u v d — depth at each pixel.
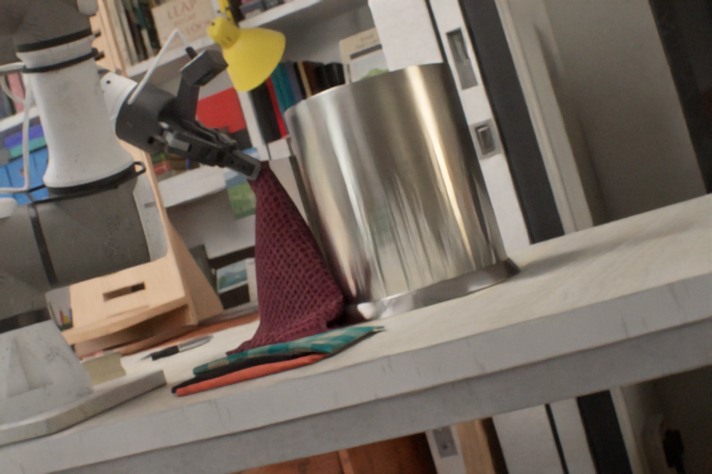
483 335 0.719
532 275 1.051
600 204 2.248
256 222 1.186
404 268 1.066
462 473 2.063
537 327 0.706
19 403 0.931
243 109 2.583
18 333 0.955
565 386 0.713
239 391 0.795
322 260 1.147
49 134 0.967
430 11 1.796
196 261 2.686
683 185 2.235
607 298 0.693
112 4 2.693
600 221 2.181
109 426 0.832
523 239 1.777
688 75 1.925
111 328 2.083
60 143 0.965
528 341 0.709
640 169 2.264
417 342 0.773
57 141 0.965
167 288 2.375
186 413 0.806
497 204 1.786
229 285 2.813
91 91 0.962
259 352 0.870
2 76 1.168
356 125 1.068
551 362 0.715
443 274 1.066
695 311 0.669
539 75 1.980
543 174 1.749
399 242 1.066
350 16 2.695
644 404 2.080
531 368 0.720
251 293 2.580
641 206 2.271
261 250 1.178
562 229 1.748
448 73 1.122
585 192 2.101
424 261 1.064
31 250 0.964
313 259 1.137
